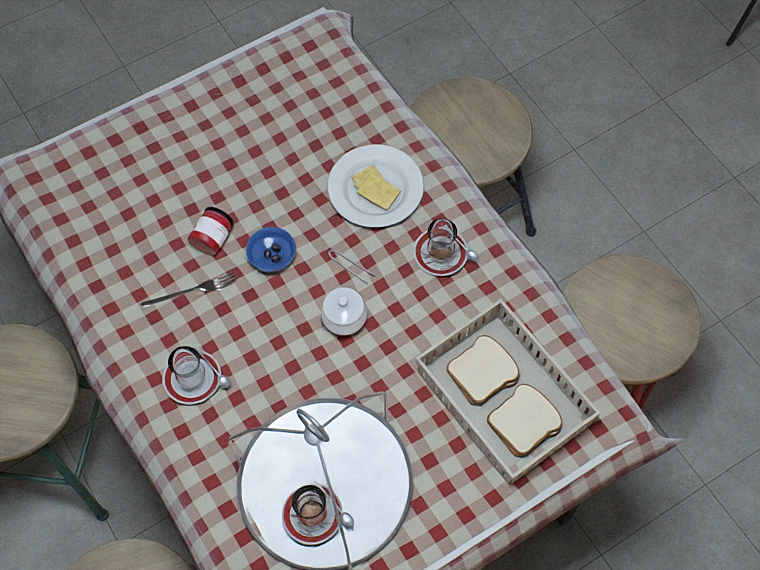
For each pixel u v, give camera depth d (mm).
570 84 3224
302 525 1882
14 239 2198
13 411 2293
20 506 2657
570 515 2573
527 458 1939
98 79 3233
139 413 1979
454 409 1928
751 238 2988
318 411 1981
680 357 2345
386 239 2146
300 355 2035
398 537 1877
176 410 1980
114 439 2732
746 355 2832
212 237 2083
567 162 3101
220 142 2250
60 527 2634
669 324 2380
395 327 2060
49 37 3302
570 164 3098
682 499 2661
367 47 3288
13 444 2260
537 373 2013
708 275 2937
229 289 2097
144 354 2030
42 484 2681
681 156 3109
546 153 3115
